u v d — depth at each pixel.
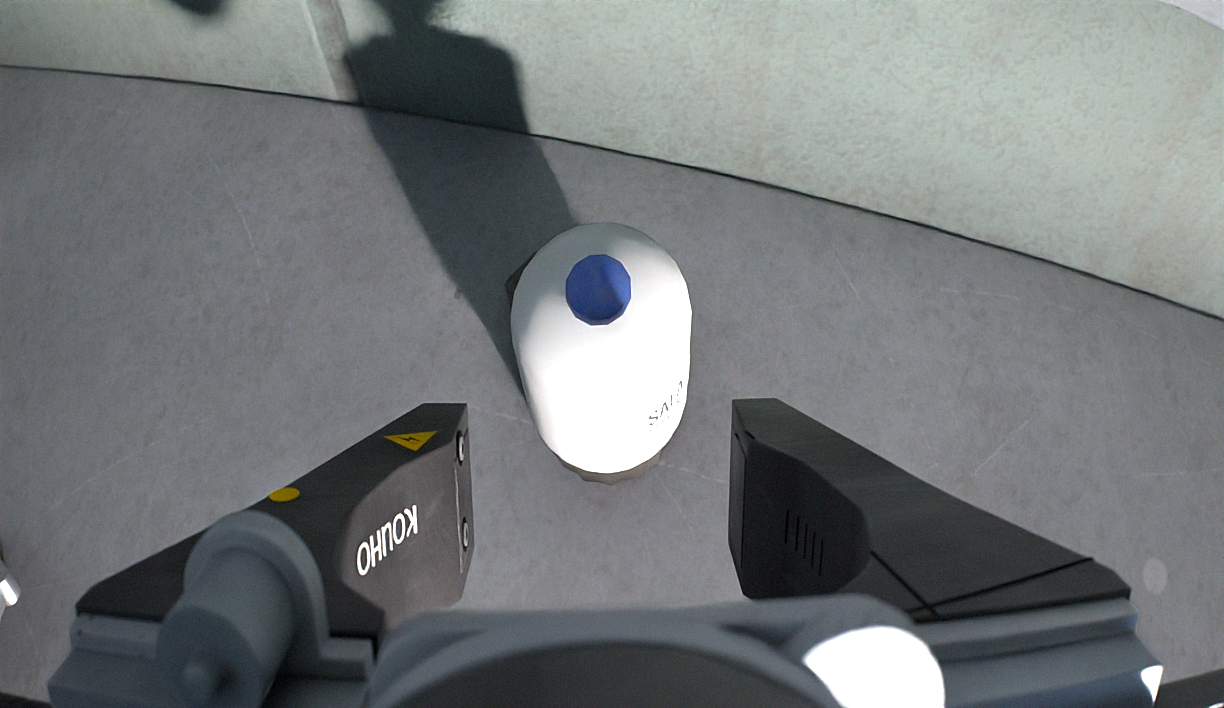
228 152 0.315
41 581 0.250
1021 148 0.249
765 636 0.075
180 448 0.268
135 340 0.284
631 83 0.279
